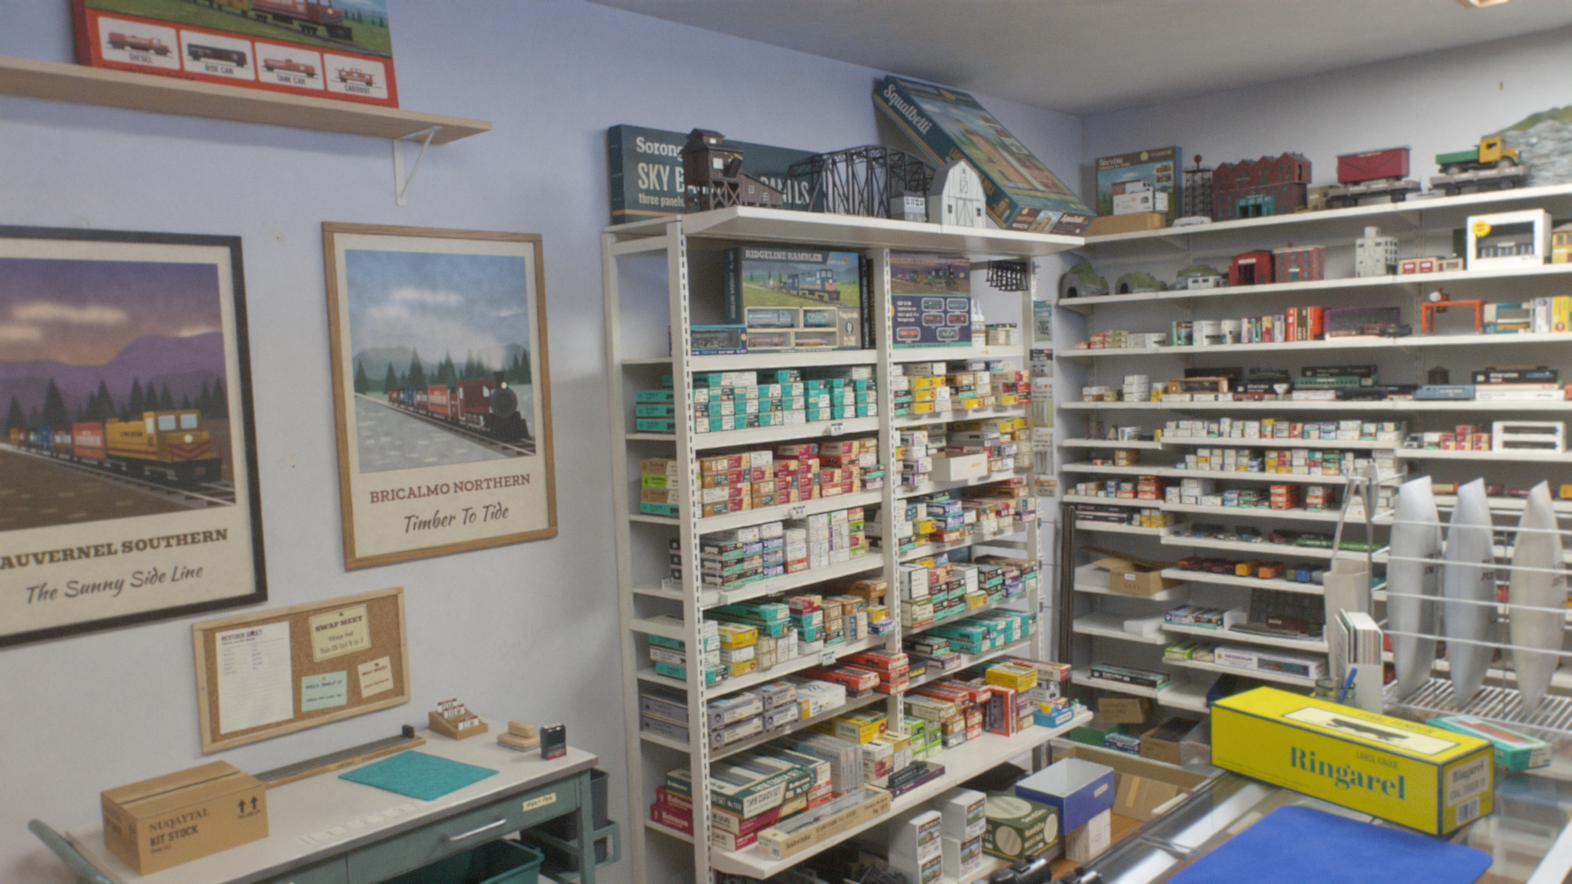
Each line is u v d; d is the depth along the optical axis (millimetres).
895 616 3545
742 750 3374
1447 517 4022
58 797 2223
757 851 2990
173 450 2347
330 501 2590
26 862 2188
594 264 3087
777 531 3223
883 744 3464
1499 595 3722
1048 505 4742
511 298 2901
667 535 3294
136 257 2289
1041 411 4002
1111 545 4913
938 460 3704
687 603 2974
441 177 2762
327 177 2565
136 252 2289
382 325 2659
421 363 2731
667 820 3163
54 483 2199
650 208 3118
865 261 3493
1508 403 3637
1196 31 3569
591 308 3084
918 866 3354
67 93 2145
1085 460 4944
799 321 3307
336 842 2099
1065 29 3490
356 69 2496
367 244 2628
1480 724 2103
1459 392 3739
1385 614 4187
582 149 3049
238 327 2422
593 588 3114
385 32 2552
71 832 2190
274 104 2294
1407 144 4013
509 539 2904
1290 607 4418
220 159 2403
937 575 3680
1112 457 4876
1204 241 4532
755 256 3170
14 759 2170
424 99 2725
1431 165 3968
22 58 1969
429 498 2756
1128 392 4542
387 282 2665
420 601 2753
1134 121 4689
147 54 2198
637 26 3168
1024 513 4034
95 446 2247
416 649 2749
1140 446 4500
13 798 2170
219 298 2403
